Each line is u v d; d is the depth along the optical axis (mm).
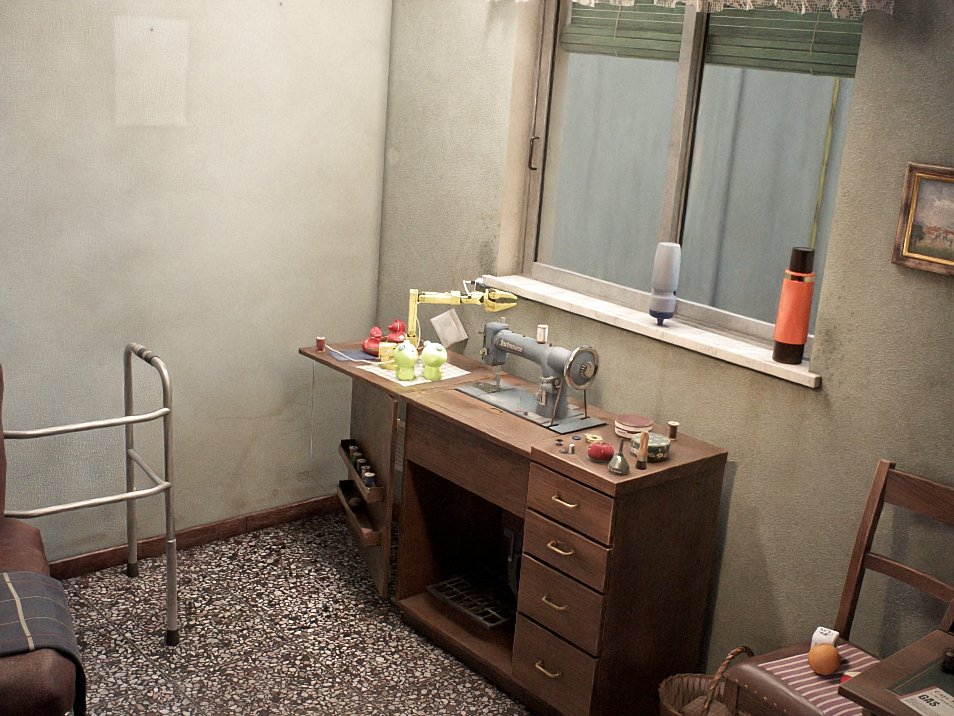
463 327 3996
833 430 2944
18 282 3452
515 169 3767
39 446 3627
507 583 3664
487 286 3710
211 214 3814
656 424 3301
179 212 3737
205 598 3734
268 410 4163
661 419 3372
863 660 2699
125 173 3584
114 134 3530
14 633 2268
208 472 4062
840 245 2863
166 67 3584
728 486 3218
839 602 2995
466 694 3308
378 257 4313
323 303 4202
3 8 3229
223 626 3572
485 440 3228
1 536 2678
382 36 4077
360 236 4234
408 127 4085
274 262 4021
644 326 3337
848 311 2869
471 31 3776
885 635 2905
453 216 3961
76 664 2335
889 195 2749
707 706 2901
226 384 4019
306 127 3968
